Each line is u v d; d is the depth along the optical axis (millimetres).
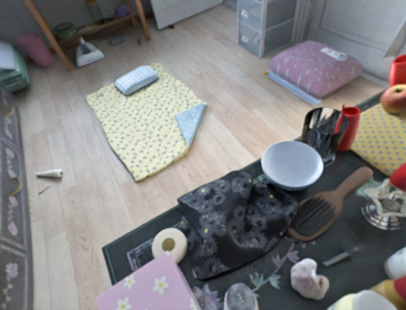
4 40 2550
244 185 554
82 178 1609
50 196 1556
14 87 2224
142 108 1949
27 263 1189
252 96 1870
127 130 1814
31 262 1295
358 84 1782
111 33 2902
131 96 2067
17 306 1038
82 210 1458
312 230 481
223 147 1601
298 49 1824
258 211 533
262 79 1978
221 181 588
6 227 1175
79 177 1618
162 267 381
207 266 462
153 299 356
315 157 545
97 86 2254
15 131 1790
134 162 1602
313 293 410
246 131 1659
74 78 2395
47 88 2349
